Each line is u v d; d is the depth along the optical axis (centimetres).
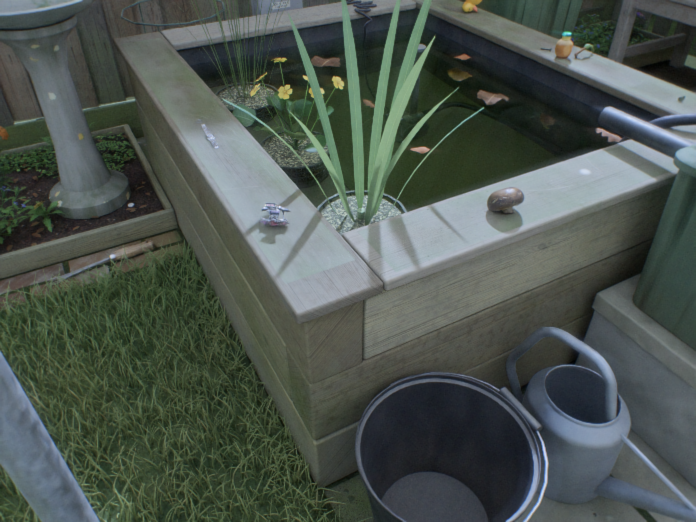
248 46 159.8
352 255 88.4
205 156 113.3
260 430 122.2
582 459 100.0
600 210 104.1
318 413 97.2
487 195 101.1
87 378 127.3
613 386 95.3
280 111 135.2
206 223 131.5
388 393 99.4
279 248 89.9
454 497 109.7
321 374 91.0
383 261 87.1
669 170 107.0
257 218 96.4
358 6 188.9
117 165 200.1
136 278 161.3
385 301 88.9
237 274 116.8
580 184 103.6
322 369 90.4
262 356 120.6
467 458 108.3
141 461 111.2
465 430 105.5
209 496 110.8
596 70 145.9
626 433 99.3
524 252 99.9
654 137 106.3
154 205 182.9
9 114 201.6
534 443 90.9
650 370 111.6
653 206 112.6
